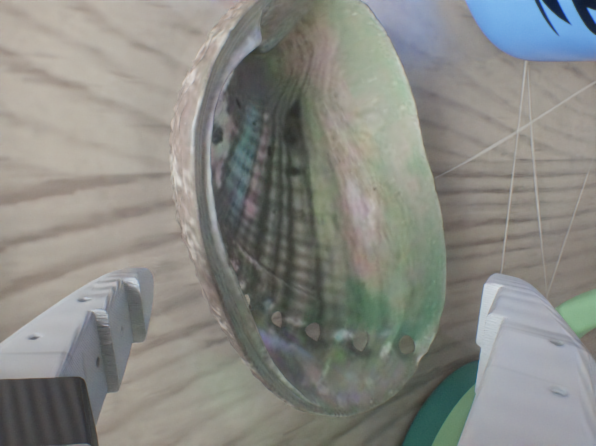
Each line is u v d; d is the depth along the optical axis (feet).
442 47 0.585
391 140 0.503
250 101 0.442
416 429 0.636
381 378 0.532
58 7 0.361
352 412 0.500
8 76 0.350
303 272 0.497
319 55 0.454
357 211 0.519
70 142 0.379
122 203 0.406
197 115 0.340
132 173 0.407
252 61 0.434
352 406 0.503
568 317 0.579
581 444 0.187
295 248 0.494
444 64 0.591
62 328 0.252
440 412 0.632
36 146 0.367
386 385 0.534
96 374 0.268
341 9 0.430
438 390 0.656
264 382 0.422
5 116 0.353
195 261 0.378
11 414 0.193
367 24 0.443
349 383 0.508
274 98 0.454
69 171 0.381
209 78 0.341
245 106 0.440
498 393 0.211
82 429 0.194
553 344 0.240
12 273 0.370
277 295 0.480
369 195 0.518
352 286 0.524
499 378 0.219
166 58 0.409
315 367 0.489
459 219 0.649
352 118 0.490
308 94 0.468
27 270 0.375
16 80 0.353
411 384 0.645
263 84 0.446
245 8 0.349
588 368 0.227
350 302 0.522
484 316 0.301
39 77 0.361
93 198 0.394
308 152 0.486
